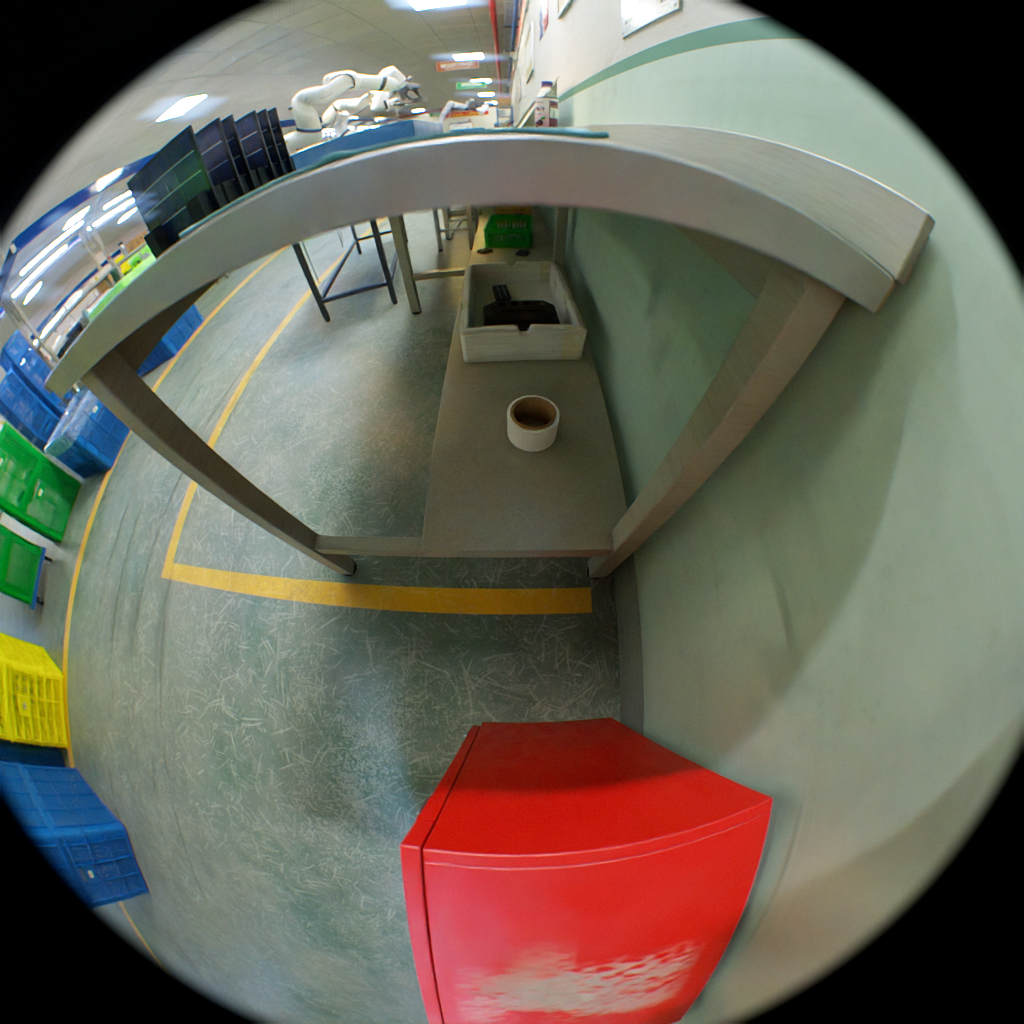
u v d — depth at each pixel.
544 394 0.708
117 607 0.700
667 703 0.411
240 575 0.767
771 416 0.228
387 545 0.584
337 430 0.969
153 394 0.209
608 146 0.061
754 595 0.258
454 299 1.288
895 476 0.102
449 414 0.691
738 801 0.152
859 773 0.076
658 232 0.352
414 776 0.558
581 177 0.075
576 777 0.290
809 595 0.183
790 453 0.209
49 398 1.263
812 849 0.070
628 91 0.202
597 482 0.608
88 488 1.008
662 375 0.453
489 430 0.668
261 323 1.408
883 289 0.064
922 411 0.072
